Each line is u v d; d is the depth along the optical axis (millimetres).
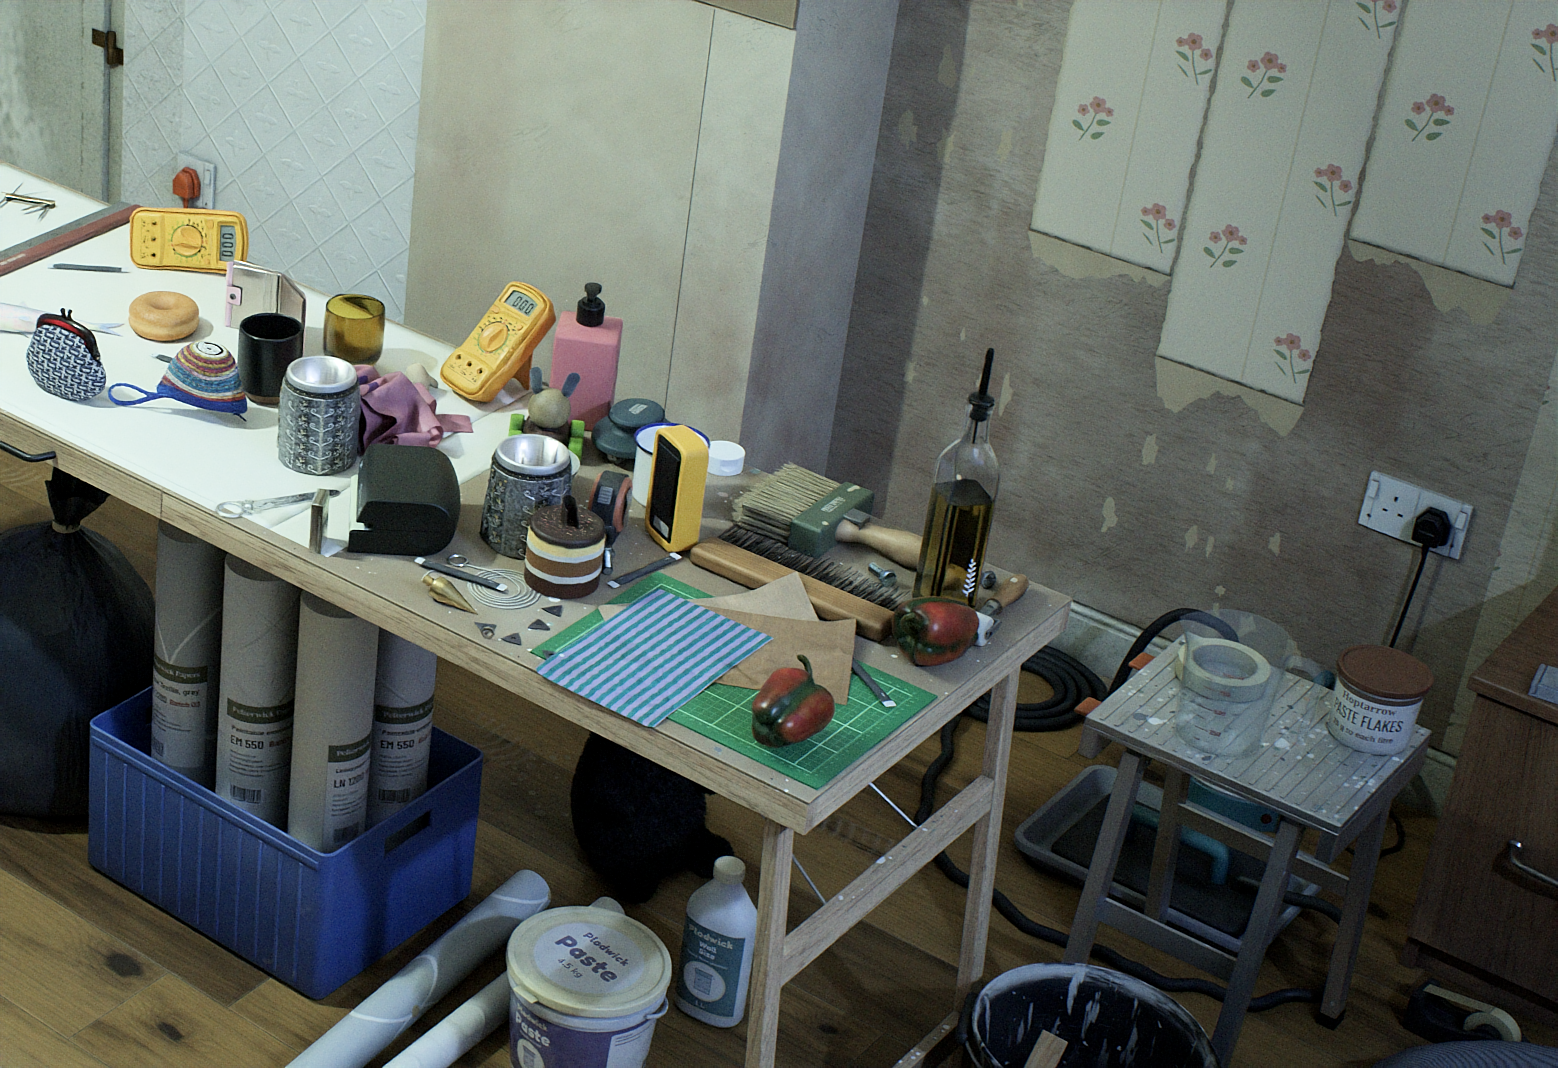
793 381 4436
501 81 4444
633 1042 3406
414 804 3603
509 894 3729
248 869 3600
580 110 4357
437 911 3752
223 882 3644
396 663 3562
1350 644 4107
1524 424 3822
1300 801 3232
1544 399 3792
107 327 3657
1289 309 3996
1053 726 4238
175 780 3641
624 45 4259
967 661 3024
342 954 3597
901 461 4535
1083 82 4095
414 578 3130
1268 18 3875
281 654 3551
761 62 4102
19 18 5178
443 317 4698
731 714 2907
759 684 2957
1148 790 4054
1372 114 3821
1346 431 4000
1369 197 3863
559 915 3513
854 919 3053
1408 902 3899
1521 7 3641
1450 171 3775
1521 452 3838
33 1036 3526
